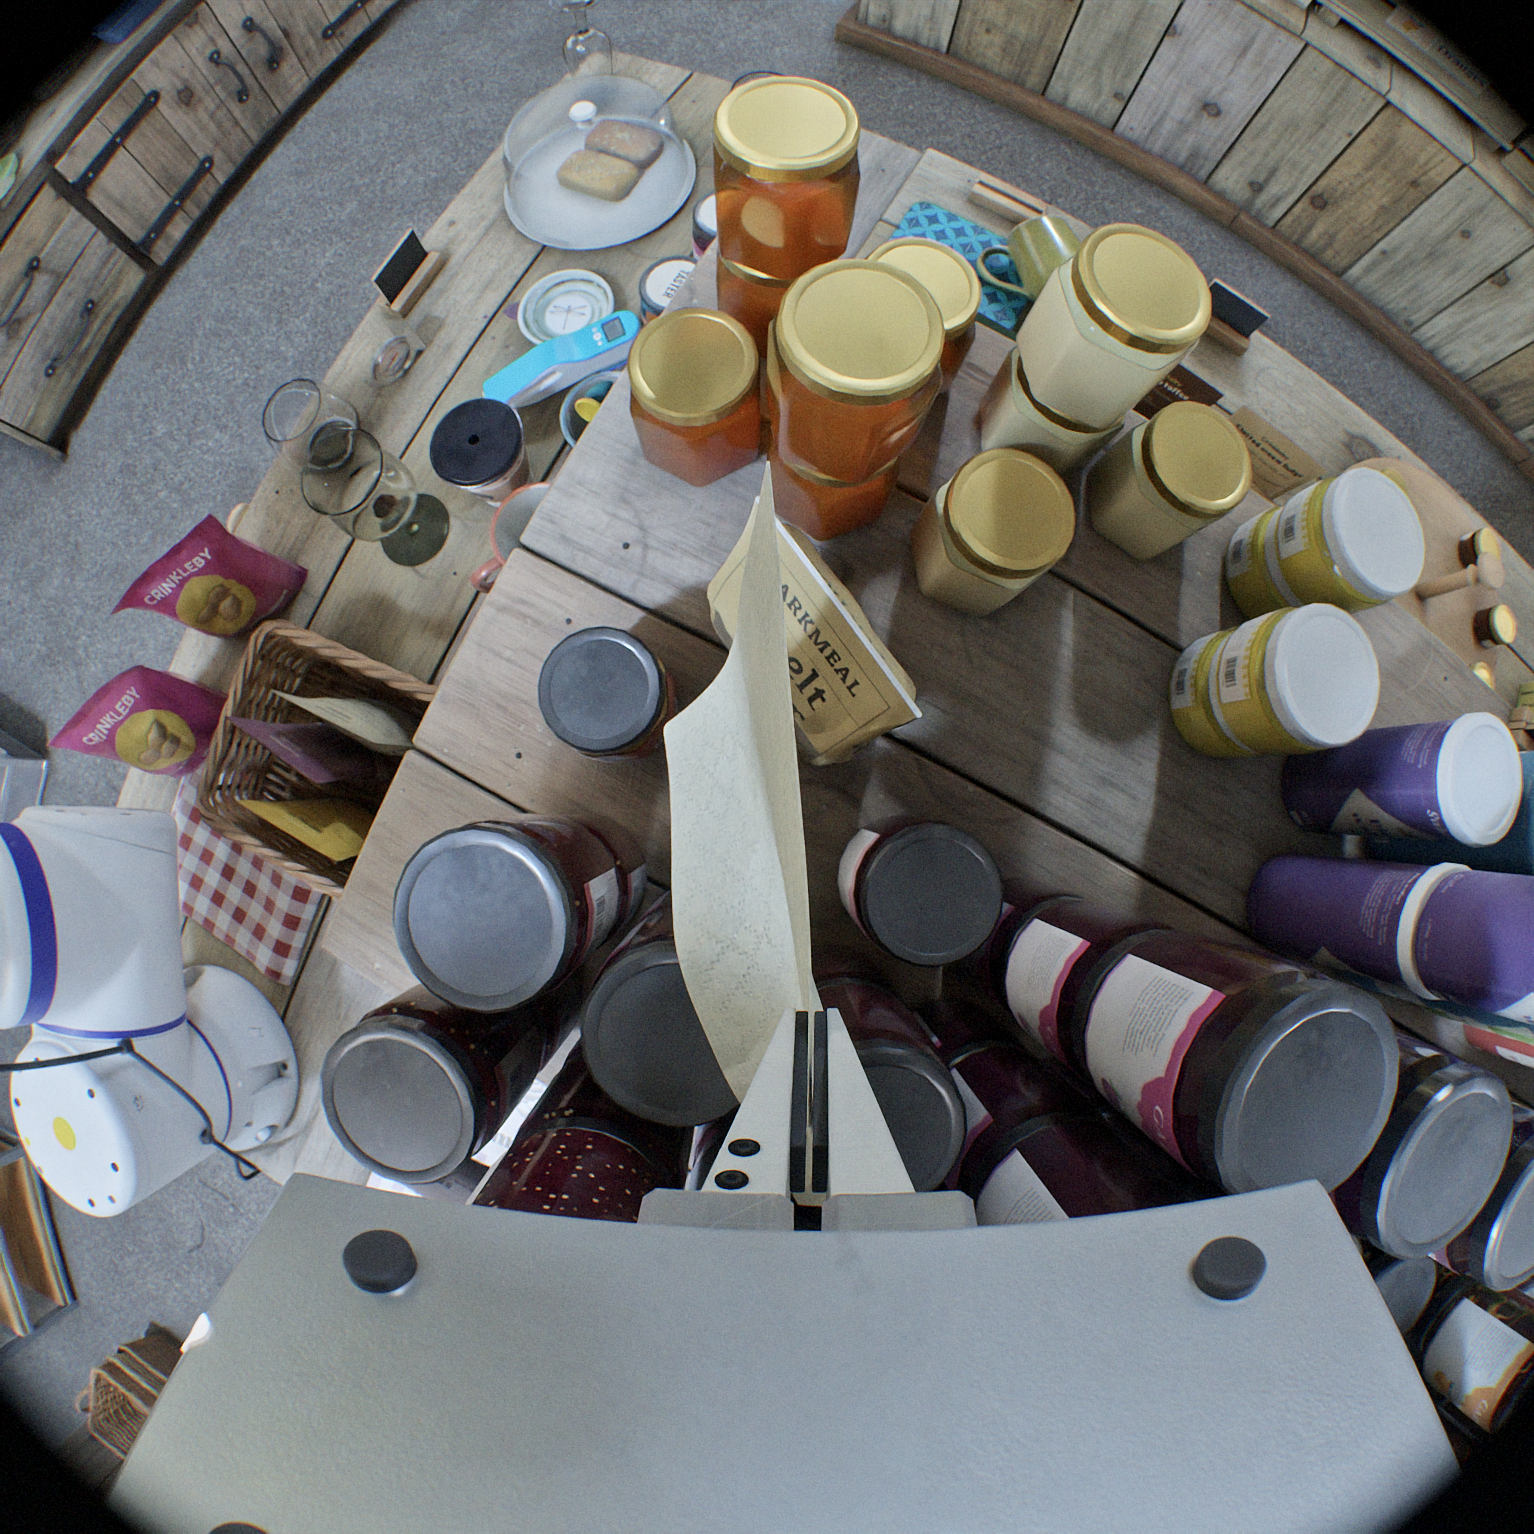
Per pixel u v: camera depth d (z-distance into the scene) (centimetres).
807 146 32.5
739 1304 5.7
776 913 27.6
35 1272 129.9
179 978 62.1
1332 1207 5.9
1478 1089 19.4
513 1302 5.6
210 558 65.0
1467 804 34.3
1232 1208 6.1
